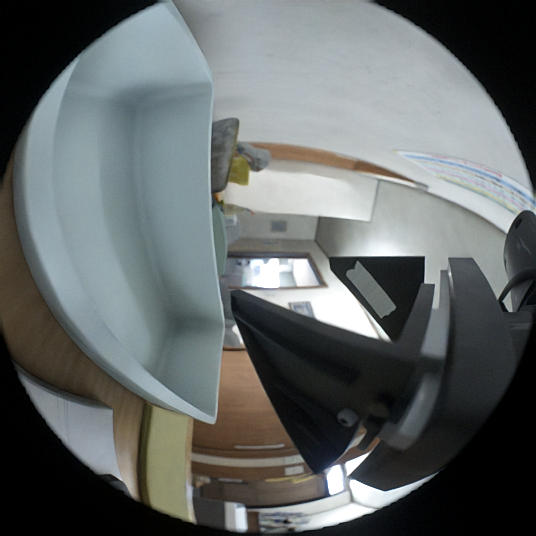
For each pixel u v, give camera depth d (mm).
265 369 63
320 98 157
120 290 100
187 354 166
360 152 490
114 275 94
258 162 389
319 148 613
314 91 140
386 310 89
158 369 134
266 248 3484
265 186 1681
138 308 124
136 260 126
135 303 120
